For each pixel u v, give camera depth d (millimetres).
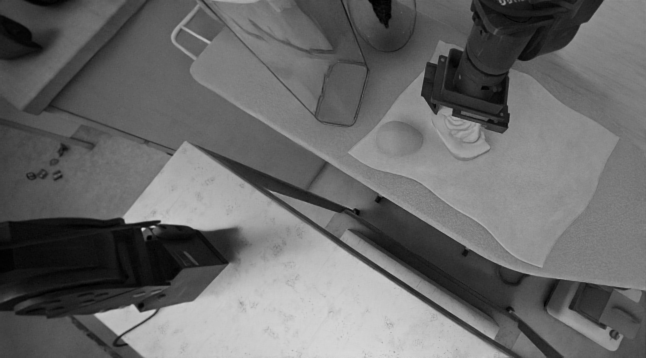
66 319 1146
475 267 1194
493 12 164
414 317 337
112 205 1246
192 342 330
